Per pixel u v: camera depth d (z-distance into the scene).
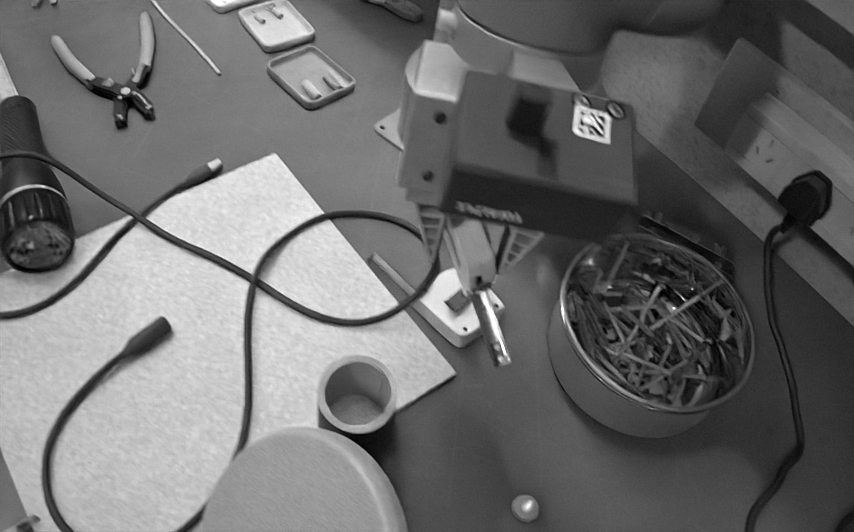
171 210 0.572
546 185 0.225
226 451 0.450
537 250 0.604
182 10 0.763
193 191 0.588
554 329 0.515
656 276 0.572
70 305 0.500
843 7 0.455
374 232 0.591
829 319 0.602
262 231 0.571
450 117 0.321
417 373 0.509
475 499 0.457
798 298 0.613
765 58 0.533
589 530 0.453
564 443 0.492
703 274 0.539
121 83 0.670
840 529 0.451
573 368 0.486
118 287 0.517
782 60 0.575
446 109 0.319
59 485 0.415
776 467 0.499
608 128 0.239
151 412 0.458
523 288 0.576
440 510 0.449
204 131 0.641
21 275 0.509
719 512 0.471
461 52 0.309
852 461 0.509
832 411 0.538
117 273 0.525
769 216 0.660
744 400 0.535
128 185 0.587
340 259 0.564
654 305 0.539
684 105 0.690
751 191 0.666
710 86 0.653
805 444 0.515
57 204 0.498
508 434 0.491
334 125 0.669
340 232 0.586
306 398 0.484
